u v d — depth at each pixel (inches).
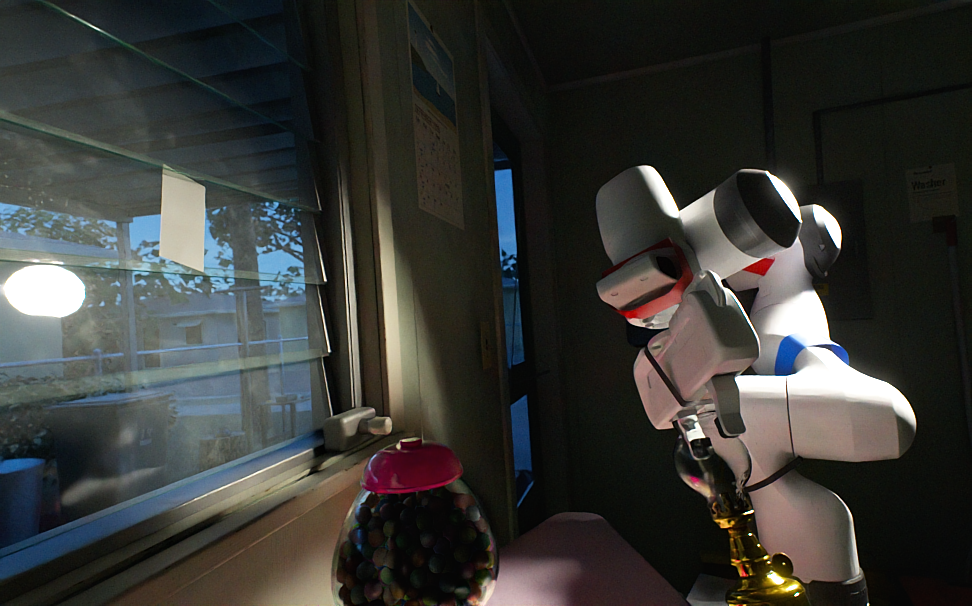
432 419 39.27
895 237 87.27
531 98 87.94
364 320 32.49
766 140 89.95
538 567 34.07
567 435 96.00
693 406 22.73
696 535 94.36
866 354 88.11
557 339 95.47
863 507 88.24
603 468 98.36
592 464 98.86
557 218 100.74
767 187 23.55
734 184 24.06
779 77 91.52
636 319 23.84
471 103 54.75
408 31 40.25
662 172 96.01
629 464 97.19
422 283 39.24
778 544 30.11
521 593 31.13
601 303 98.57
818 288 85.56
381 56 35.66
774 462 30.10
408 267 37.10
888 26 87.91
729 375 19.59
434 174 43.09
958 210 85.35
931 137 86.32
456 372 44.81
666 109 95.94
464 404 46.16
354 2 32.78
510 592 31.32
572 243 99.99
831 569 29.02
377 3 35.77
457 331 45.75
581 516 41.90
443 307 42.98
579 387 99.52
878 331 87.73
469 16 56.34
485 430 51.38
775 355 33.77
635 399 96.96
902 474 86.98
